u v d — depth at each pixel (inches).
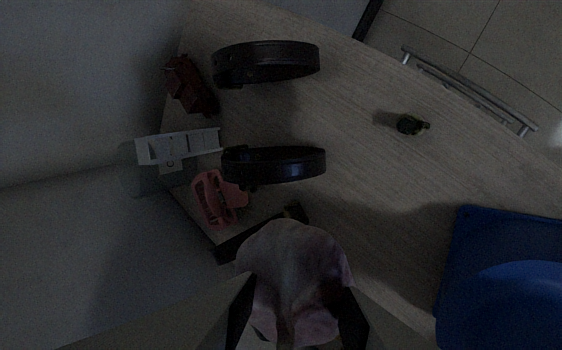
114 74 15.56
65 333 9.45
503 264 5.29
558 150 25.48
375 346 2.11
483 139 7.39
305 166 8.53
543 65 24.66
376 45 37.46
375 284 10.82
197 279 15.12
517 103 27.74
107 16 12.89
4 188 13.26
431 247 9.09
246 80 11.15
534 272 4.83
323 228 11.88
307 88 10.90
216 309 2.30
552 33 22.98
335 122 10.48
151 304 12.65
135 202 17.78
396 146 9.23
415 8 32.71
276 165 8.20
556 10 21.87
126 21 13.96
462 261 6.92
